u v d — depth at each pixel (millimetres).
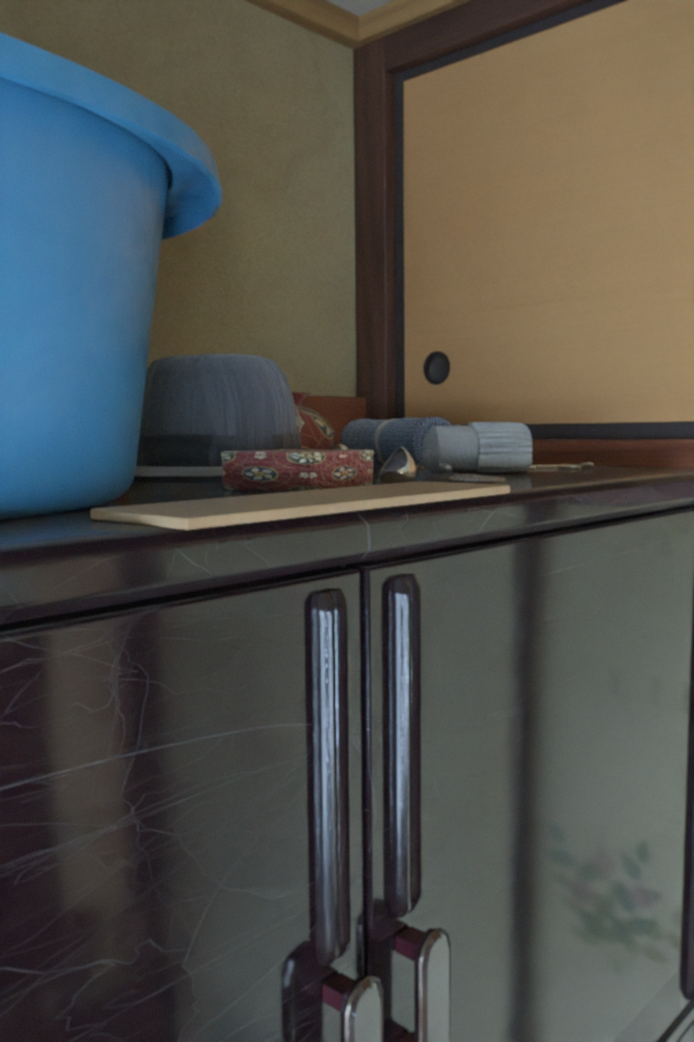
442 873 536
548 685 615
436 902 534
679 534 763
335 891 451
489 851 574
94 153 397
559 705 629
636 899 752
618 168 1020
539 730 610
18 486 391
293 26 1166
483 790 563
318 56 1202
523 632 585
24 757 330
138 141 427
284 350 1195
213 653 393
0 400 376
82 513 434
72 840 347
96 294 415
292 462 555
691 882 841
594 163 1039
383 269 1246
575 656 641
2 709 322
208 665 391
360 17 1216
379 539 458
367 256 1264
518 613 579
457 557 524
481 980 578
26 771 331
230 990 415
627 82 1003
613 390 1049
